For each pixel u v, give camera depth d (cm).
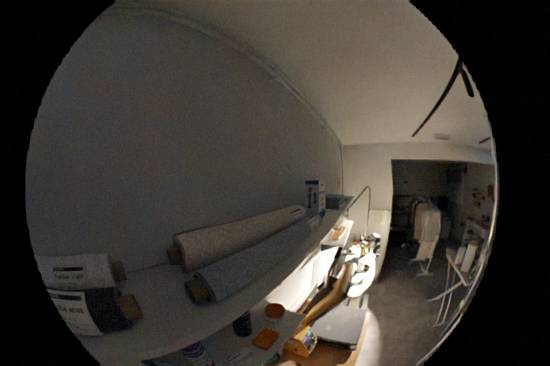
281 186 71.6
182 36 26.4
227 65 43.5
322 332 62.9
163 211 30.6
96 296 5.8
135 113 23.2
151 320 11.2
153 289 18.6
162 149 30.1
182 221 34.5
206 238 29.7
